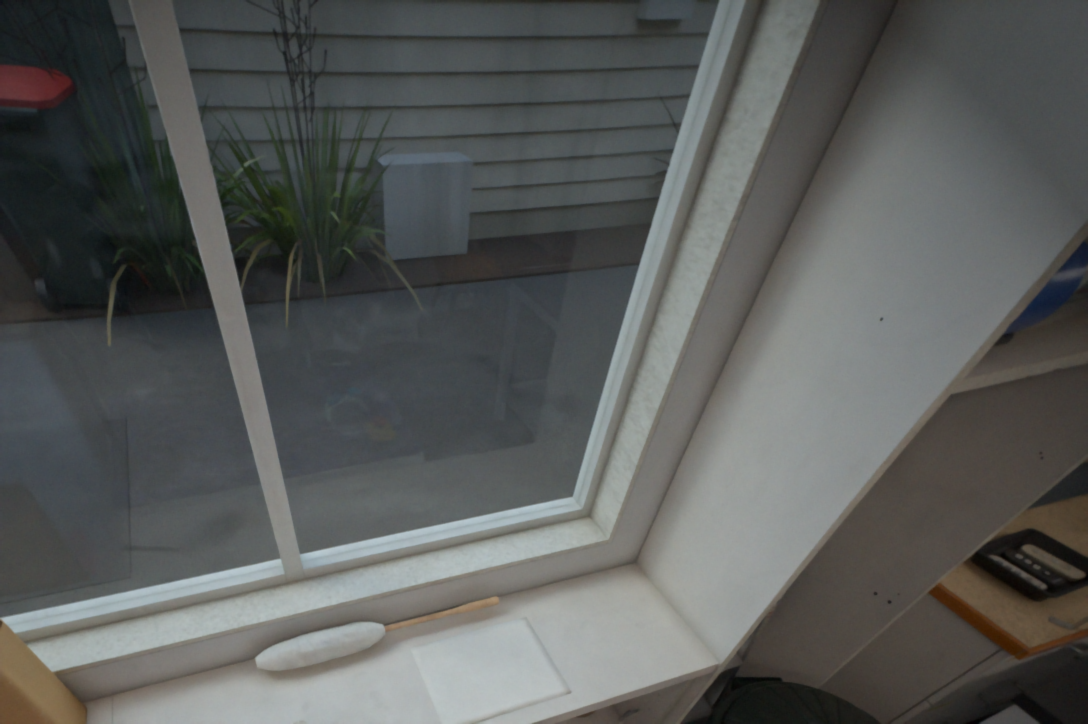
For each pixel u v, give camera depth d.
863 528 1.211
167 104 0.516
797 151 0.669
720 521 0.964
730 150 0.685
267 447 0.802
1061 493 1.494
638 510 1.090
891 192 0.629
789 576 0.862
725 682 1.629
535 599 1.143
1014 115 0.533
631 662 1.048
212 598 0.986
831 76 0.623
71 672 0.894
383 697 0.980
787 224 0.735
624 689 1.009
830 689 1.611
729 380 0.875
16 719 0.780
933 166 0.593
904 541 1.142
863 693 1.520
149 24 0.481
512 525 1.117
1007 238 0.554
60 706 0.849
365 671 1.013
